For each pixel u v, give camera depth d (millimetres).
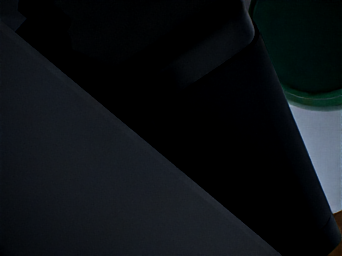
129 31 147
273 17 311
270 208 165
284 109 157
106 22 151
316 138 364
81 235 77
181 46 142
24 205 73
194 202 101
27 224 72
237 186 160
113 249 79
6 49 91
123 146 97
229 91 150
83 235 77
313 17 307
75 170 84
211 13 143
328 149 364
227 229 103
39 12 137
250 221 165
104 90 141
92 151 90
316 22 307
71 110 93
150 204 92
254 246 106
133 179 93
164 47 142
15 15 128
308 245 174
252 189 162
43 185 78
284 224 169
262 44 150
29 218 72
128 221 85
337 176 365
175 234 91
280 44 311
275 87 154
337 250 998
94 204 83
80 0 158
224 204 160
